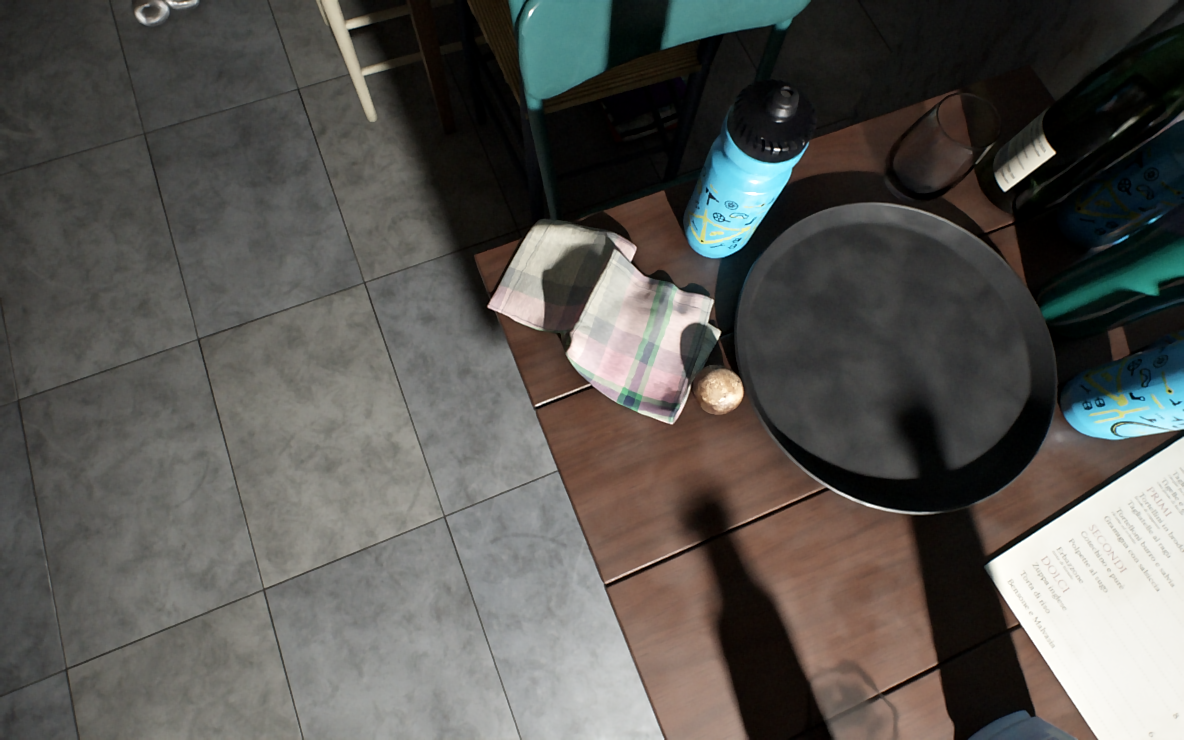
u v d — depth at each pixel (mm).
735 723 506
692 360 582
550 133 1537
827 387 584
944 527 558
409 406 1333
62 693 1154
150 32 1563
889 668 523
